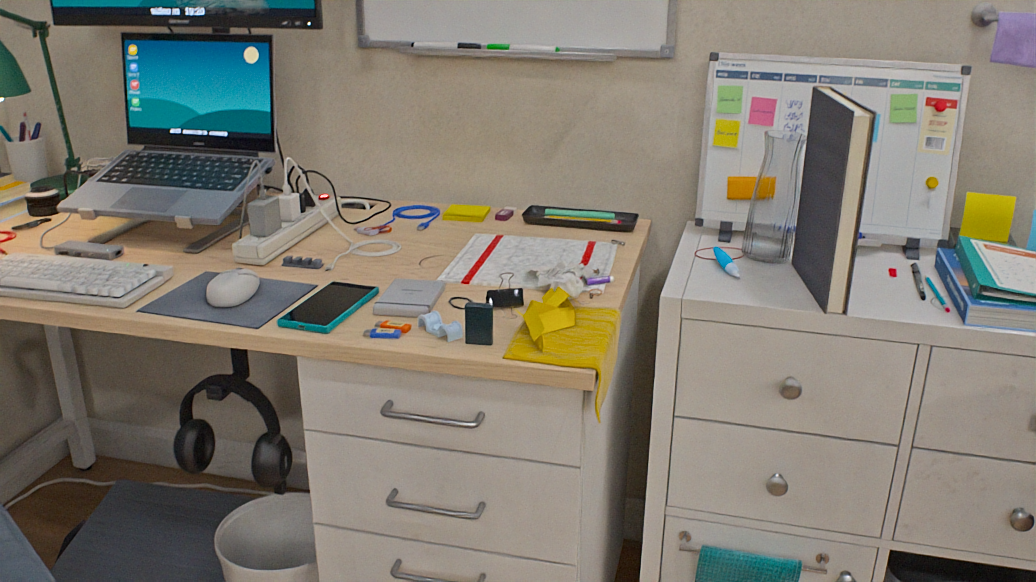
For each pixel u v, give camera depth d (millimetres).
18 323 2091
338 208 1604
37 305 1284
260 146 1624
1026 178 1534
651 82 1631
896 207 1492
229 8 1522
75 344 2185
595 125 1684
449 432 1211
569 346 1164
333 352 1177
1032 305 1207
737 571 1406
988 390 1242
